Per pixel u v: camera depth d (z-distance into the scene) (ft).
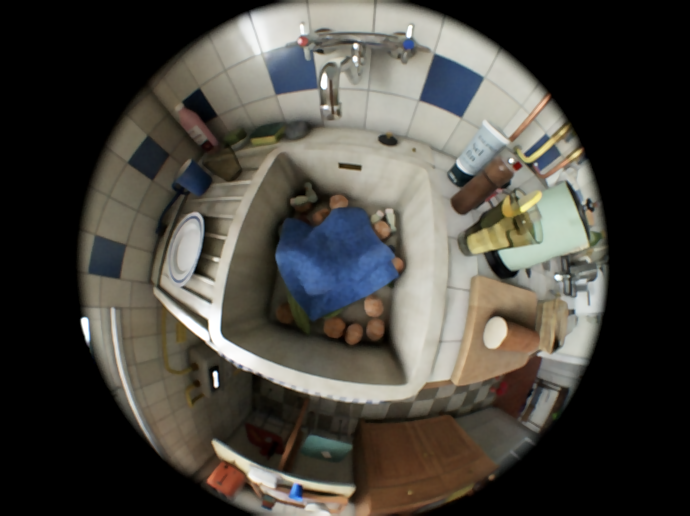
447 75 0.270
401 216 1.321
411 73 0.358
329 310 1.080
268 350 0.689
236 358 0.578
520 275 0.660
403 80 0.427
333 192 1.354
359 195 1.330
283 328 1.105
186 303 0.709
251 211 0.802
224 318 0.665
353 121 0.862
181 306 0.676
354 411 2.760
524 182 0.624
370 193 1.265
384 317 1.210
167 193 0.790
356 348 1.004
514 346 0.376
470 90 0.284
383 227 1.245
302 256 0.873
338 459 1.262
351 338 1.006
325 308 1.101
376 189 1.190
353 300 1.064
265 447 1.287
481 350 0.521
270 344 0.767
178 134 0.579
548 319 0.392
